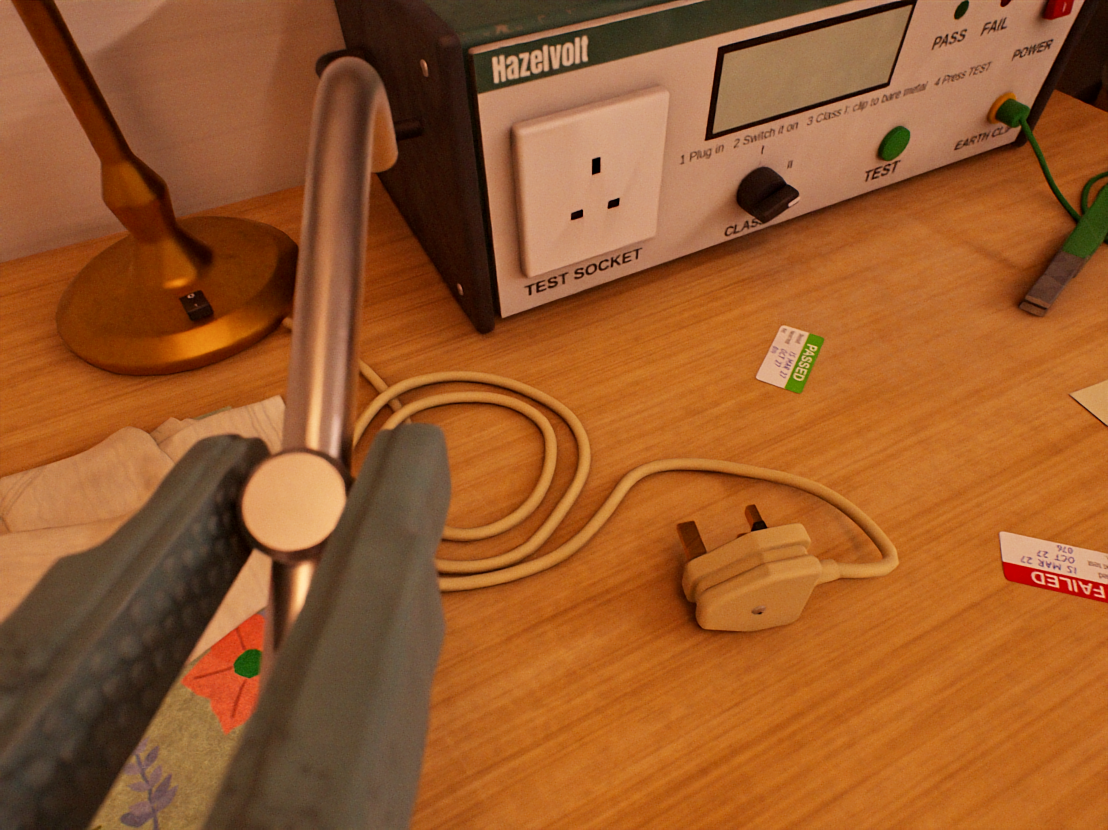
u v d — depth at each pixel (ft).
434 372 1.323
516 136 1.085
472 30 1.005
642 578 1.034
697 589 0.923
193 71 1.561
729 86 1.230
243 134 1.693
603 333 1.382
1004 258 1.503
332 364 0.406
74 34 1.428
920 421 1.216
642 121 1.164
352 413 0.411
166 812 0.837
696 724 0.899
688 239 1.448
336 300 0.418
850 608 0.997
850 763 0.866
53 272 1.552
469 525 1.101
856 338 1.355
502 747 0.887
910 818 0.826
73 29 1.422
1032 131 1.735
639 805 0.841
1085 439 1.183
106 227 1.695
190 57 1.541
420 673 0.278
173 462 1.120
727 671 0.942
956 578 1.023
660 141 1.208
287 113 1.706
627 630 0.983
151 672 0.301
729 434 1.208
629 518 1.102
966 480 1.134
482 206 1.195
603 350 1.351
